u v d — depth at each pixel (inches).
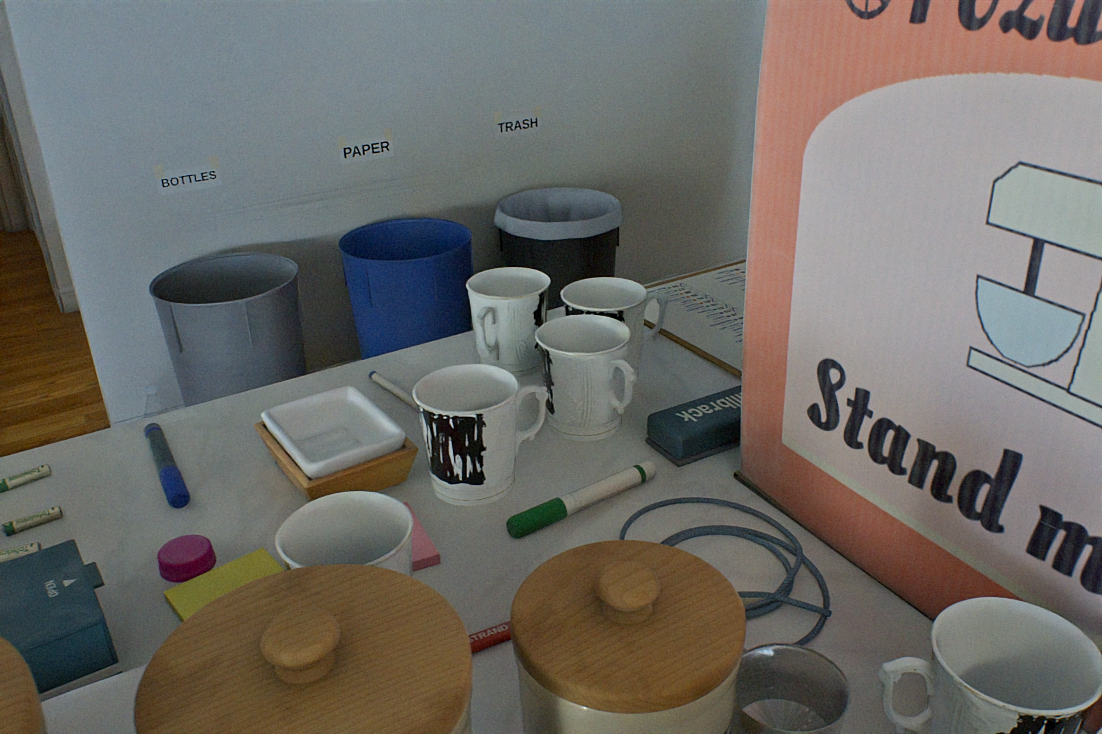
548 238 105.08
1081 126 17.96
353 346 114.08
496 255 120.08
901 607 25.27
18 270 157.77
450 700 14.39
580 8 113.59
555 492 30.67
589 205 116.57
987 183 20.10
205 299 99.71
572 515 29.51
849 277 24.33
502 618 25.37
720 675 16.79
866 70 22.19
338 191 106.02
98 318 97.23
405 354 40.24
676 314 42.83
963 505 22.80
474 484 29.64
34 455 33.57
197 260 98.18
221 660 15.23
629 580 17.78
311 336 110.70
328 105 101.88
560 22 112.87
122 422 102.19
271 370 92.72
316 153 103.11
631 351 36.29
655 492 30.51
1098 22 17.18
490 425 28.81
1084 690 18.81
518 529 28.12
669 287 45.79
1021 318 20.16
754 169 26.50
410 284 97.41
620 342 33.89
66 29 86.29
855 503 26.18
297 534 23.90
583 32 115.00
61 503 30.79
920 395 23.21
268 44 96.30
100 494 31.22
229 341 89.26
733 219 139.40
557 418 33.42
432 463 29.90
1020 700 20.63
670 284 46.14
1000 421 21.28
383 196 109.09
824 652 23.87
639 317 35.88
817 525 27.86
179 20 91.09
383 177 108.24
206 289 99.48
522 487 30.98
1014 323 20.35
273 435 31.64
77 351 127.77
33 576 24.32
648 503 29.97
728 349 39.40
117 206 94.29
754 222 27.03
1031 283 19.74
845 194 23.74
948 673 18.38
